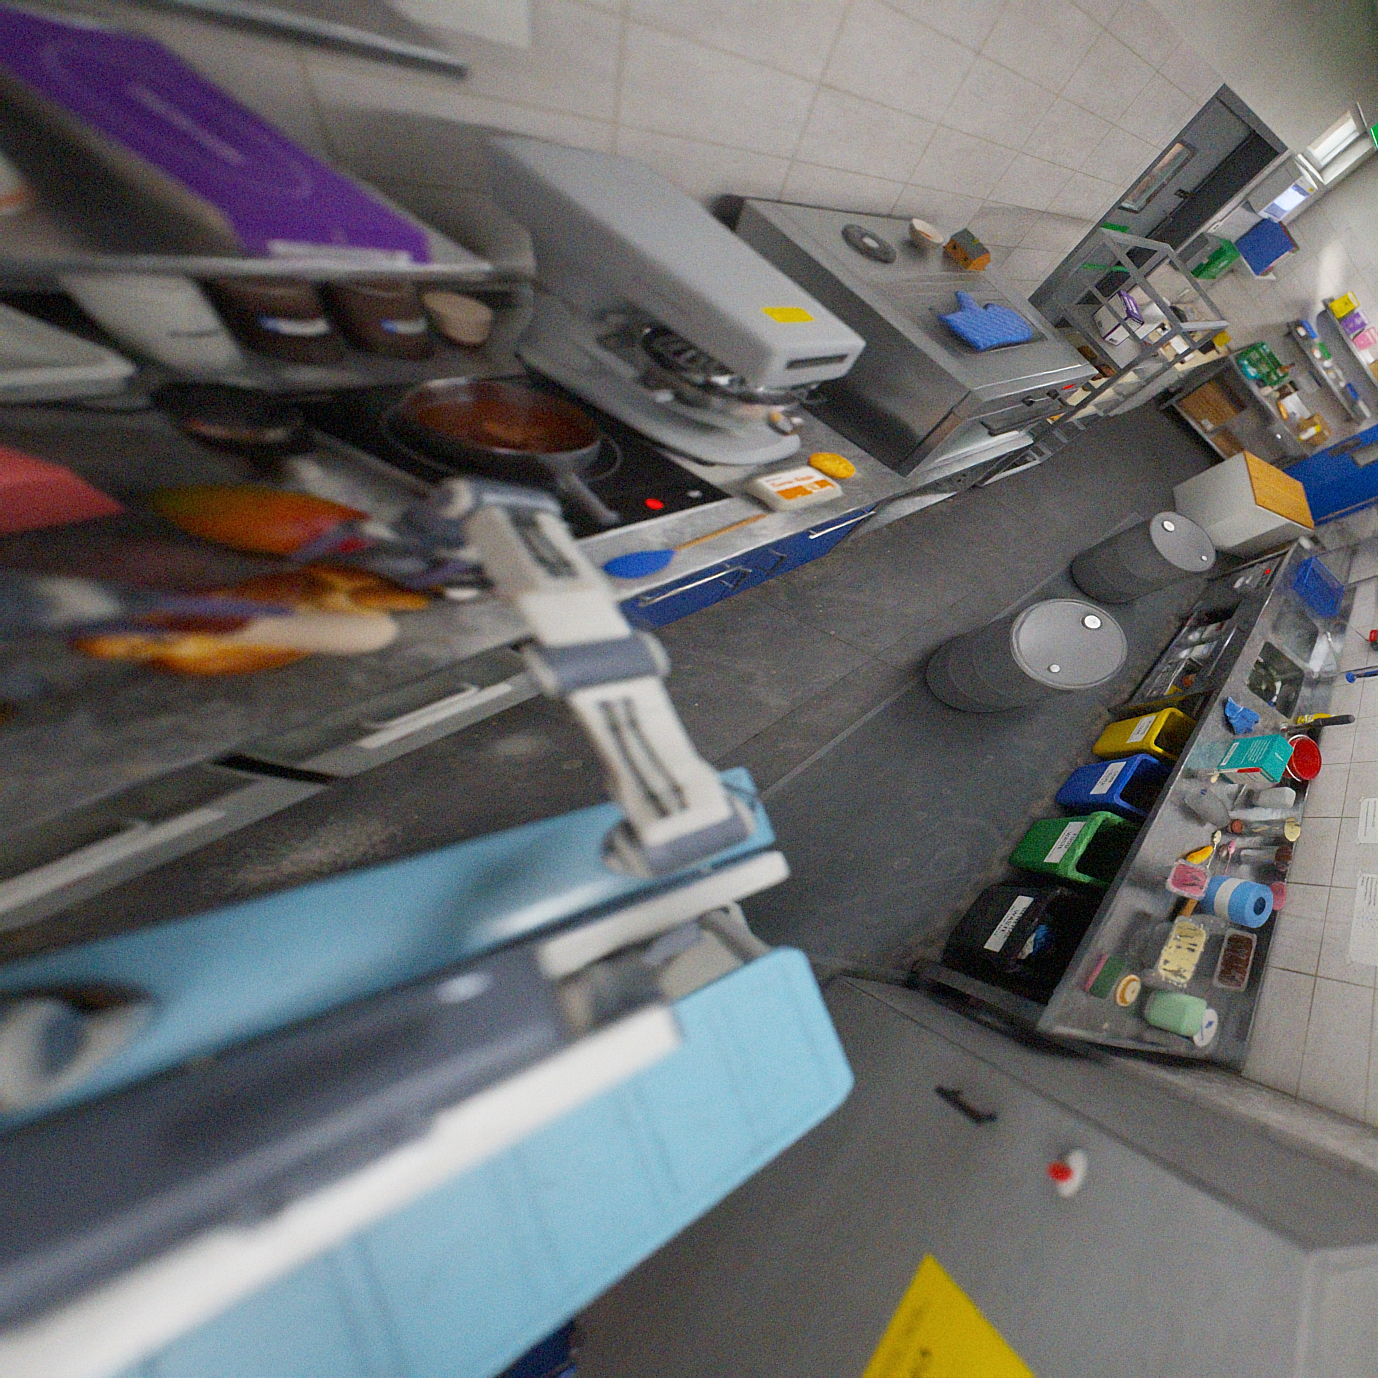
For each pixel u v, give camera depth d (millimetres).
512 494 574
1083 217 1832
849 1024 1215
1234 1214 579
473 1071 297
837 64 884
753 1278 805
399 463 734
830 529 1287
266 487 645
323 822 1010
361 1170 272
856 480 1282
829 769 1644
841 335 891
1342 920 1555
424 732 999
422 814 1092
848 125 1000
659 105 793
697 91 804
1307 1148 886
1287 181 2437
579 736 1292
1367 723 2269
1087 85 1254
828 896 1523
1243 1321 508
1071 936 1819
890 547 2080
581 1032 831
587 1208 540
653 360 941
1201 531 2725
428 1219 480
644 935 599
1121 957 1314
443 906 550
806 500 1127
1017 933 1494
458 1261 482
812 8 788
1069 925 1874
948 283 1300
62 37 438
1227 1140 838
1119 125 1466
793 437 1173
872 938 1560
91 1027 399
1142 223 2457
